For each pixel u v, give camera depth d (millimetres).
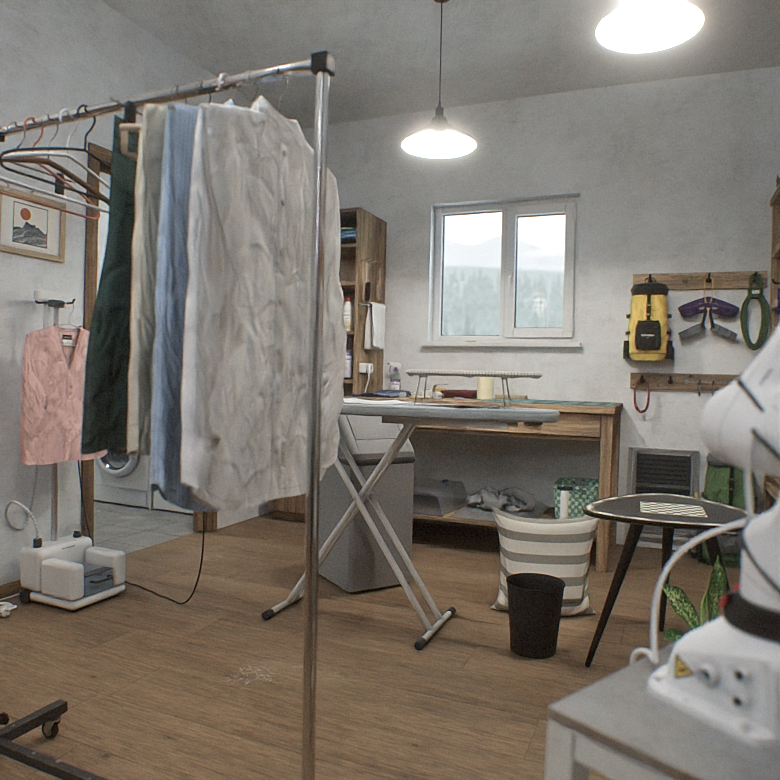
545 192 4188
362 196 4697
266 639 2461
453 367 4444
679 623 2702
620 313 4018
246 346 1117
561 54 3642
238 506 1109
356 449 2996
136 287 1050
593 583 3238
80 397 2875
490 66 3818
